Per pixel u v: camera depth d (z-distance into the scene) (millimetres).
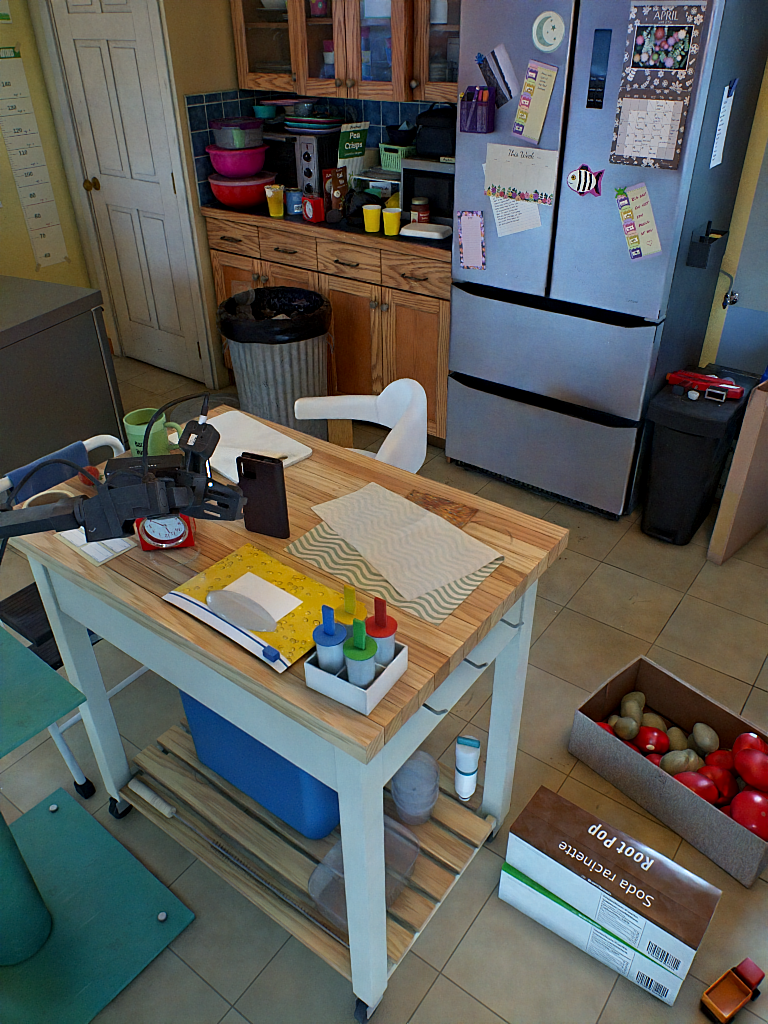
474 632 1169
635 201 2330
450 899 1739
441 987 1583
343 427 2567
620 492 2828
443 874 1663
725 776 1888
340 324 3409
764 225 2757
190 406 3785
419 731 1229
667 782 1825
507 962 1623
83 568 1309
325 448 1650
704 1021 1524
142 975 1609
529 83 2353
